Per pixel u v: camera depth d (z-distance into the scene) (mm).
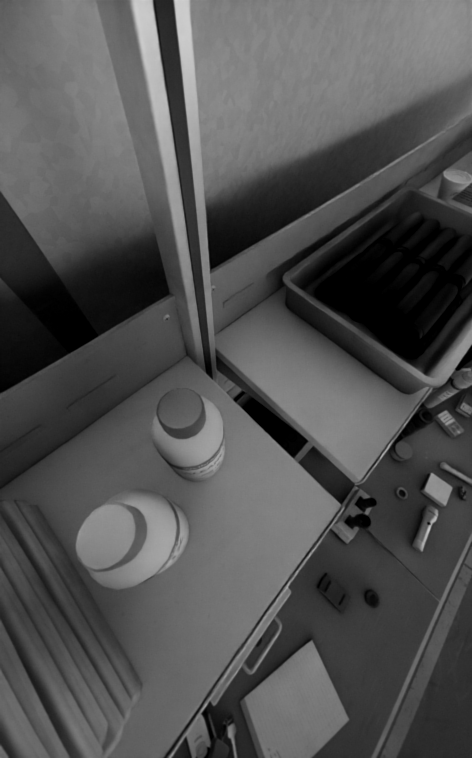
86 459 279
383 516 892
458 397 1130
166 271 243
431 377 312
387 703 692
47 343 310
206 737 626
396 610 778
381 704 691
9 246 228
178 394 184
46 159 213
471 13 495
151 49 125
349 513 846
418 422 693
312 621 754
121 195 266
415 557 843
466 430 1060
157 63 129
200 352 330
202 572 240
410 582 812
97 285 308
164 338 294
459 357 311
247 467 286
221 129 296
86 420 289
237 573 241
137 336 262
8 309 260
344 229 448
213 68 255
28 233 232
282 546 253
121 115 228
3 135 191
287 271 363
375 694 698
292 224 331
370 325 381
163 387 324
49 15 175
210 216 360
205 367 364
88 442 288
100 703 161
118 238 291
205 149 297
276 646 725
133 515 148
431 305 348
